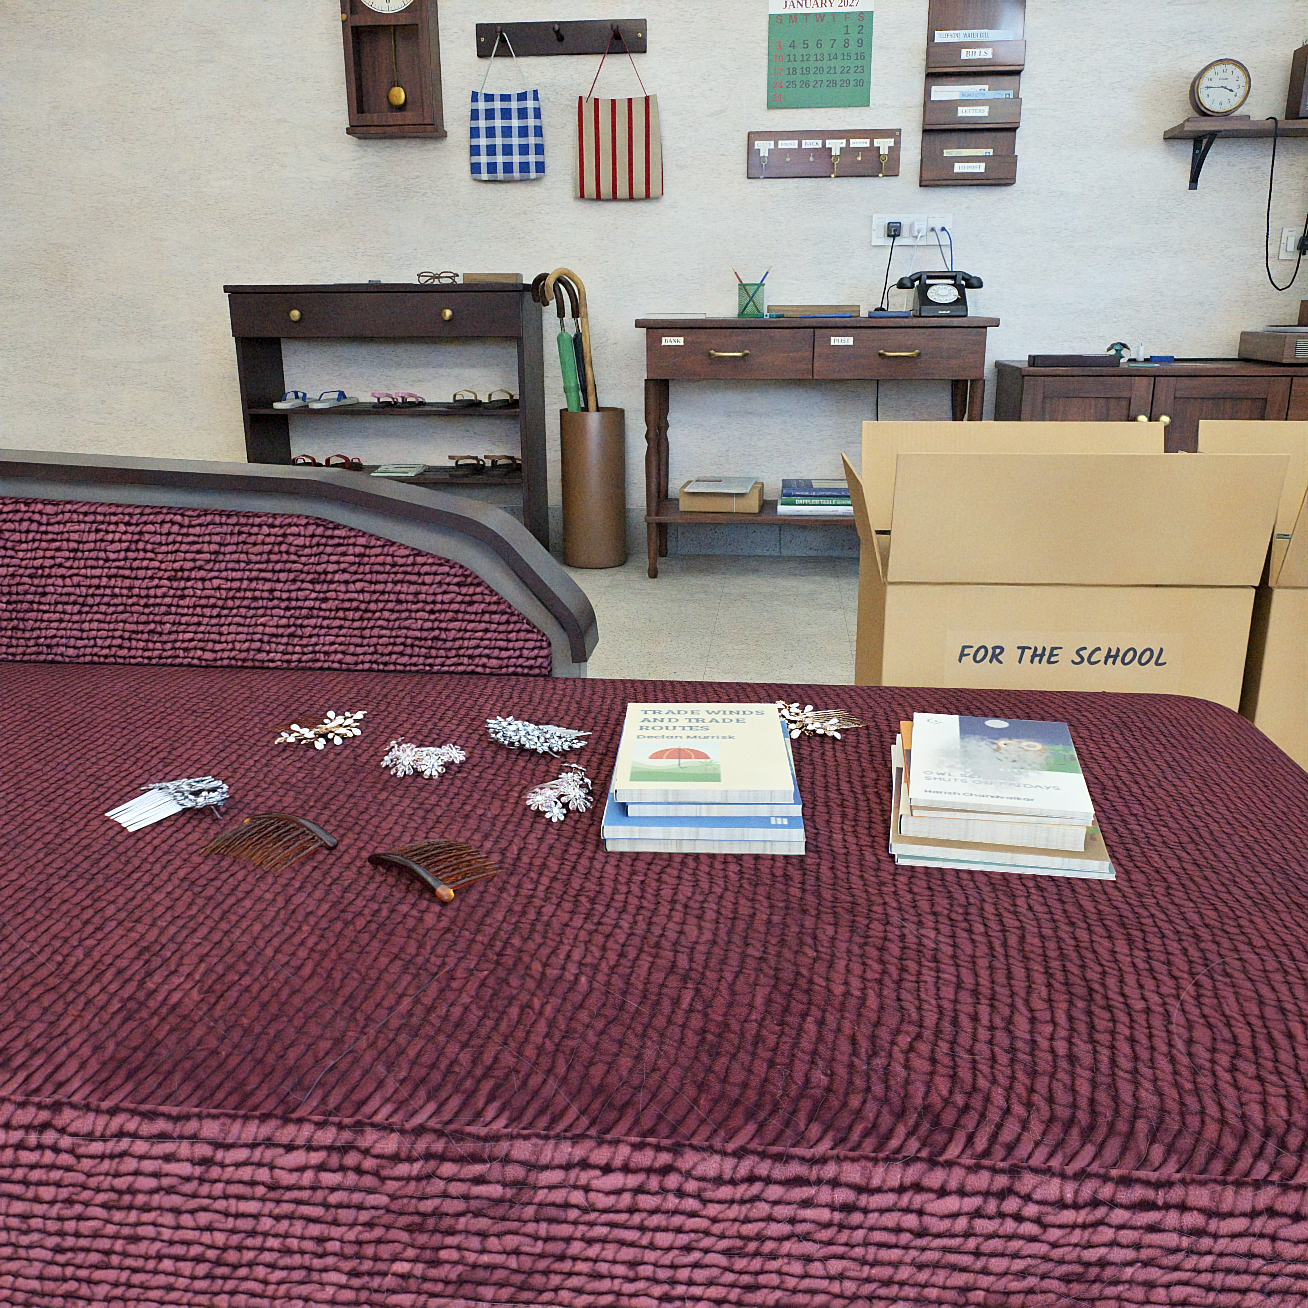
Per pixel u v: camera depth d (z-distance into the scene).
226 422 3.944
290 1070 0.611
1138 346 3.485
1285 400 3.176
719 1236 0.575
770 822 0.802
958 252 3.560
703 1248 0.578
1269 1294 0.552
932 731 0.917
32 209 3.812
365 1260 0.602
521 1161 0.581
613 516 3.659
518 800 0.890
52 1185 0.610
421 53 3.451
